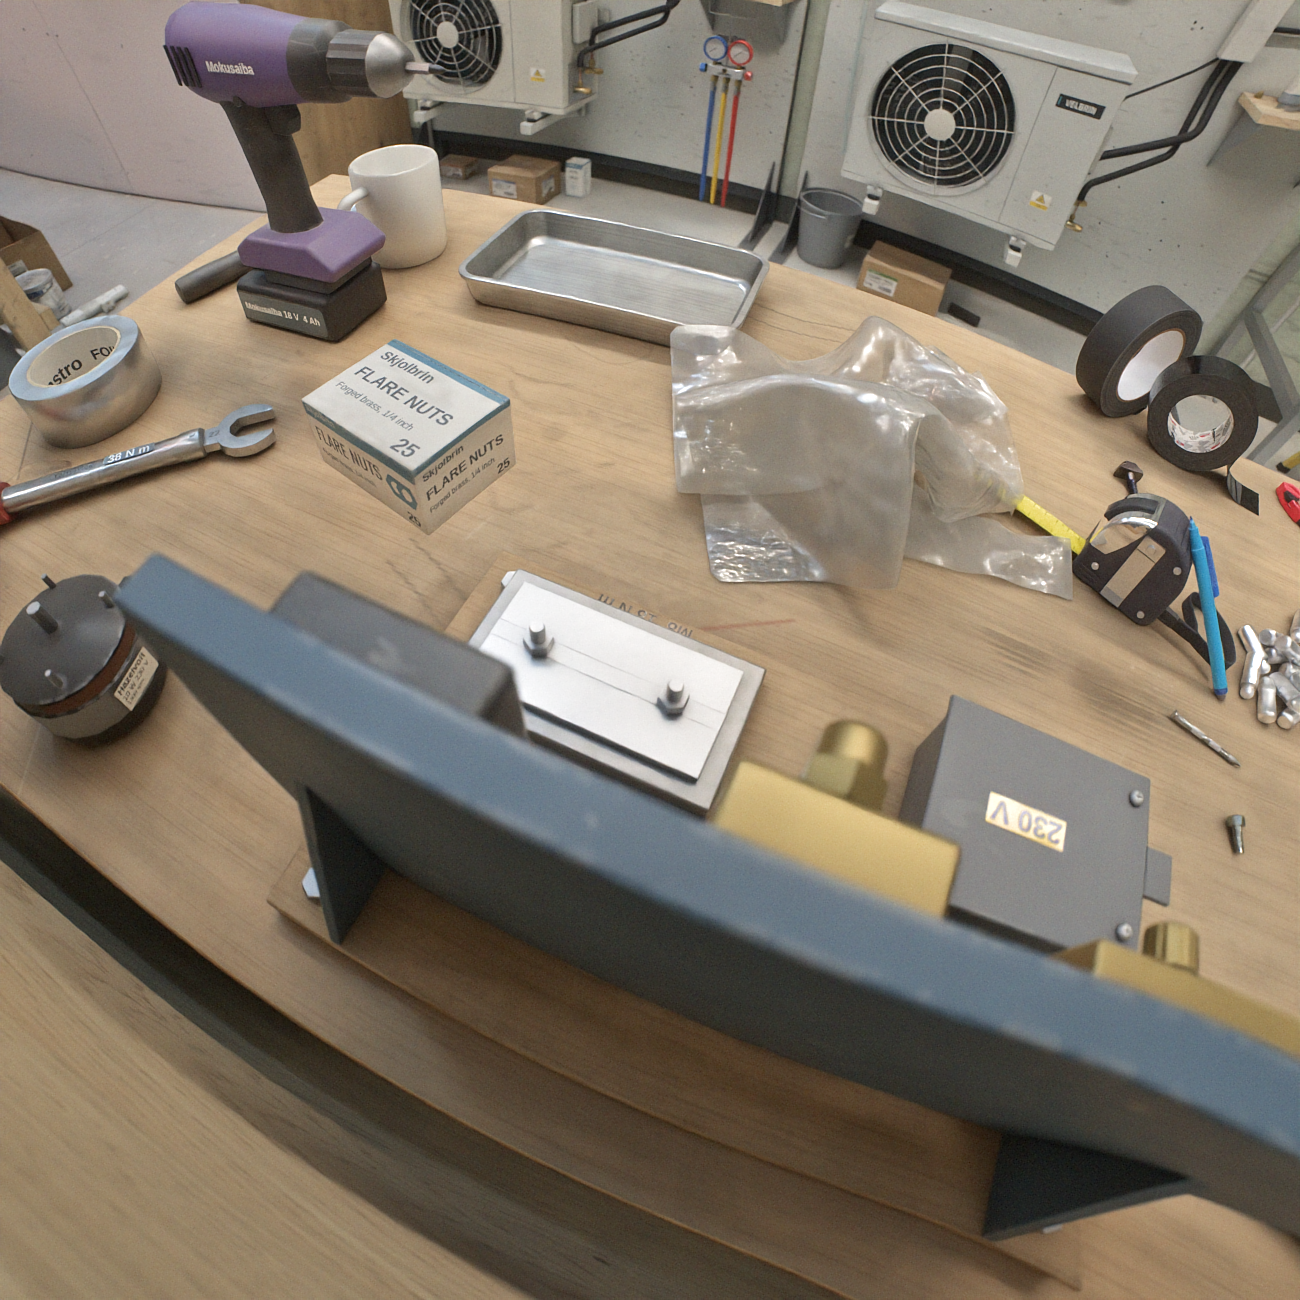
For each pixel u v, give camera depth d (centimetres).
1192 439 49.9
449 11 205.2
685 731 31.8
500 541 42.0
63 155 273.6
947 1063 14.4
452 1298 18.3
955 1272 21.9
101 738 32.5
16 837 43.9
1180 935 15.0
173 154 247.4
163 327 55.3
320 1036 26.6
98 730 31.7
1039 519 44.2
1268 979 28.0
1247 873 31.2
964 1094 17.7
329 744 13.9
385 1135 32.9
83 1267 12.2
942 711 36.7
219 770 33.1
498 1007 26.3
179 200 270.9
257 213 257.7
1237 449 46.1
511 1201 32.0
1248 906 30.1
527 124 216.6
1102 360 48.2
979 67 150.8
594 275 59.4
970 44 148.0
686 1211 23.3
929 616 40.3
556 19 187.0
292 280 49.8
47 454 45.9
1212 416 210.5
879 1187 22.4
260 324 55.0
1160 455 51.3
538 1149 24.6
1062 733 36.1
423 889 28.9
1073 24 157.2
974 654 38.9
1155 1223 22.7
